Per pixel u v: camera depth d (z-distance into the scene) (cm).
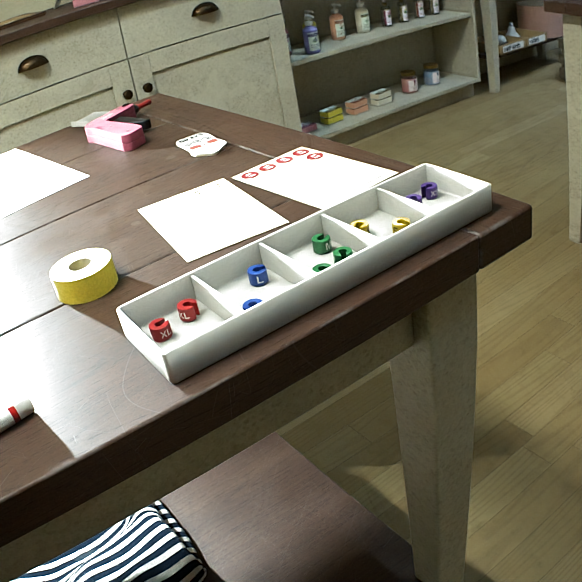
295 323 48.1
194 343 43.9
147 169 80.4
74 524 47.8
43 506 38.7
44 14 205.0
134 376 45.6
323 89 314.1
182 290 51.3
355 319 49.2
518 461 134.2
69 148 94.7
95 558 93.0
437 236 54.4
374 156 72.4
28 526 38.5
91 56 201.8
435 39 342.5
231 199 68.2
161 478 51.3
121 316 47.8
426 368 64.2
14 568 45.7
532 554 114.0
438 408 66.7
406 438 73.6
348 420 154.0
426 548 82.2
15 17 211.3
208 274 52.2
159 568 89.2
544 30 354.3
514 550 115.7
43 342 51.0
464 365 66.6
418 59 342.4
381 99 310.0
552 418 142.7
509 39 349.0
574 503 121.8
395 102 312.5
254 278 52.0
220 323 44.8
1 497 37.0
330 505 103.4
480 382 157.3
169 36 215.0
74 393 44.9
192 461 52.6
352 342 49.9
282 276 53.0
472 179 58.0
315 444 149.0
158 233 64.3
